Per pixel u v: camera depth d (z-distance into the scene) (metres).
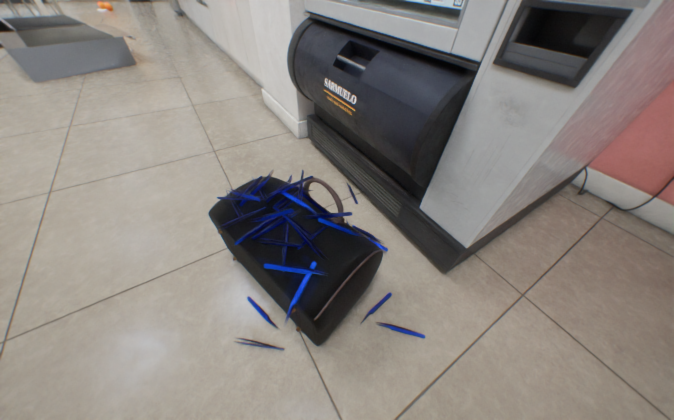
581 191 1.026
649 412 0.503
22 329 0.563
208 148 1.138
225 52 2.320
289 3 0.855
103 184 0.929
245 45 1.549
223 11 1.698
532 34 0.400
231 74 1.901
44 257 0.697
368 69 0.604
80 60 1.724
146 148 1.116
